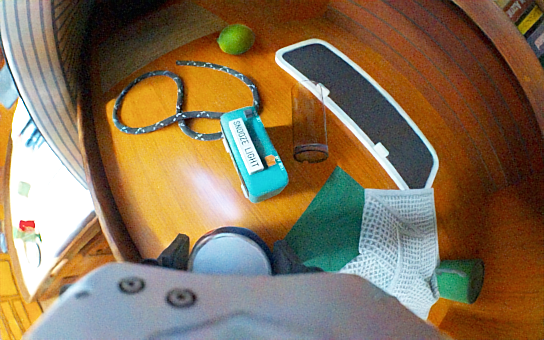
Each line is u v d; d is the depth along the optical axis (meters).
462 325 0.140
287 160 0.252
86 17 0.258
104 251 0.614
